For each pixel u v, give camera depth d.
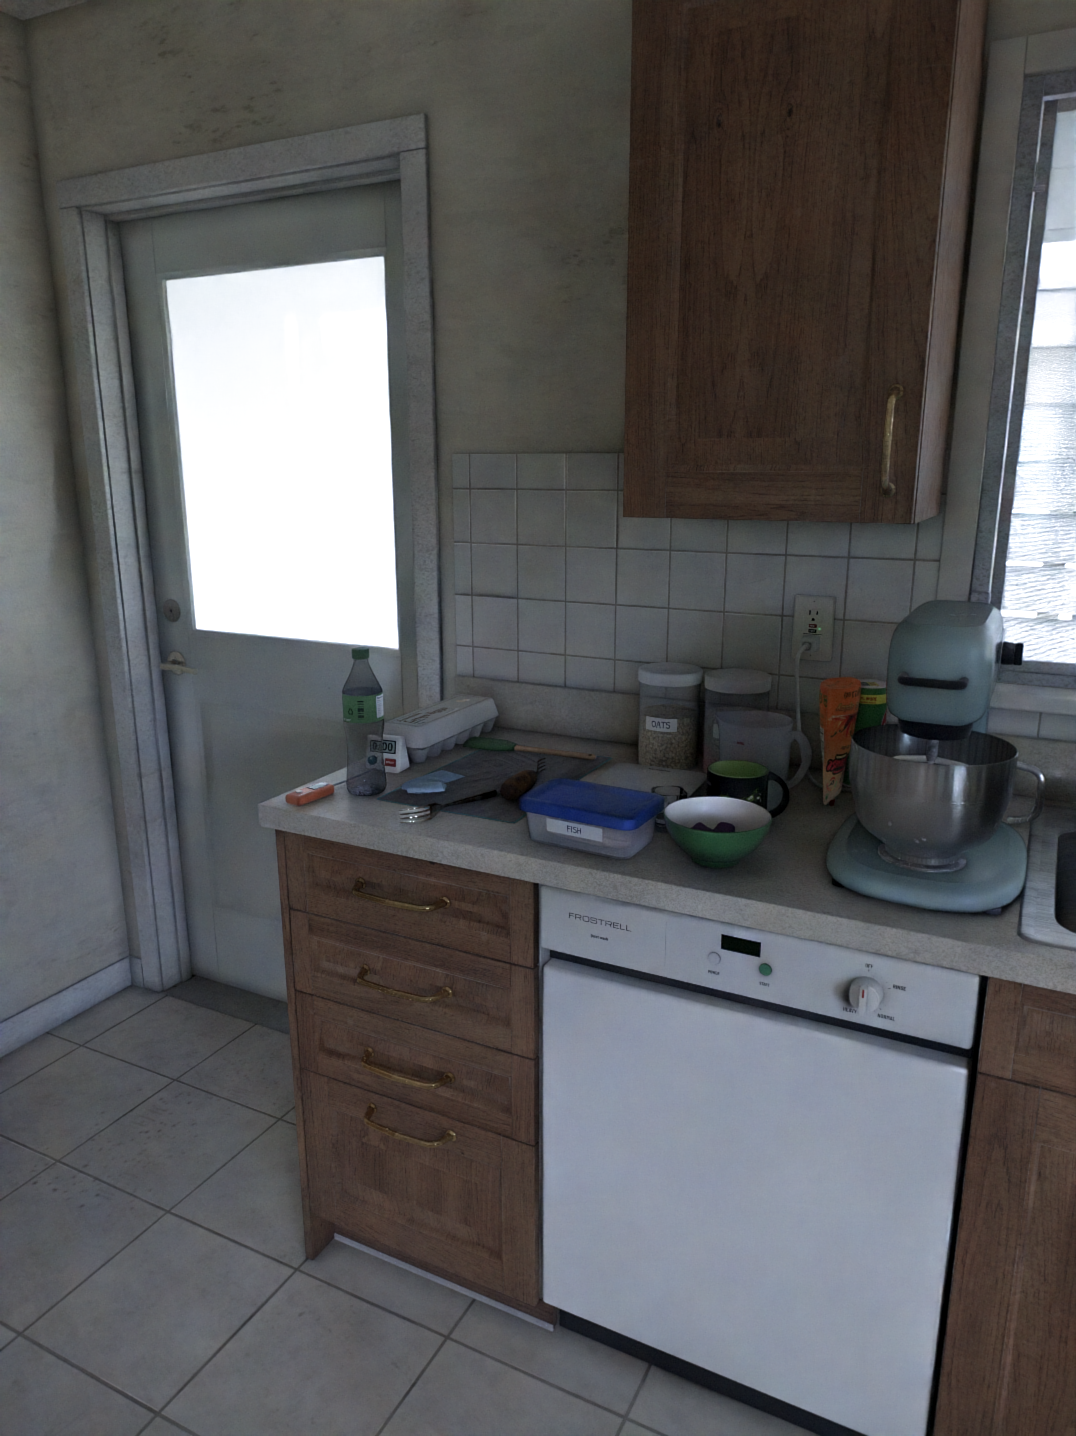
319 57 1.989
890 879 1.265
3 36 2.276
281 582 2.480
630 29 1.711
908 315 1.322
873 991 1.249
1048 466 1.586
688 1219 1.488
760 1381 1.494
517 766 1.846
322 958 1.714
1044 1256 1.252
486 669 2.119
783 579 1.792
